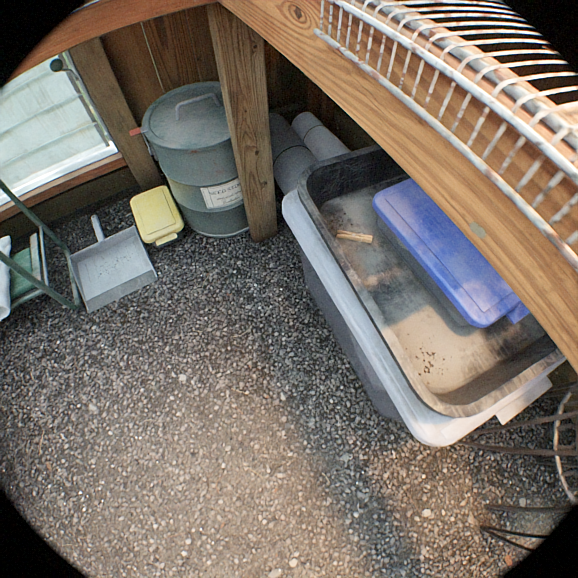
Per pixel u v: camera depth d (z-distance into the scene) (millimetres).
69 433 780
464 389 477
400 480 737
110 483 727
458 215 204
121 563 639
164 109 806
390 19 180
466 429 474
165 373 861
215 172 811
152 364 869
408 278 594
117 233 1015
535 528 658
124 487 724
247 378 853
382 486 733
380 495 718
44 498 693
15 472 717
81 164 981
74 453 755
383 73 204
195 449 771
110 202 1167
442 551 659
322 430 795
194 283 987
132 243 1049
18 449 746
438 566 642
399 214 560
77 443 769
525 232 162
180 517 694
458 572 628
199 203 911
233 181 865
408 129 210
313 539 677
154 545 664
